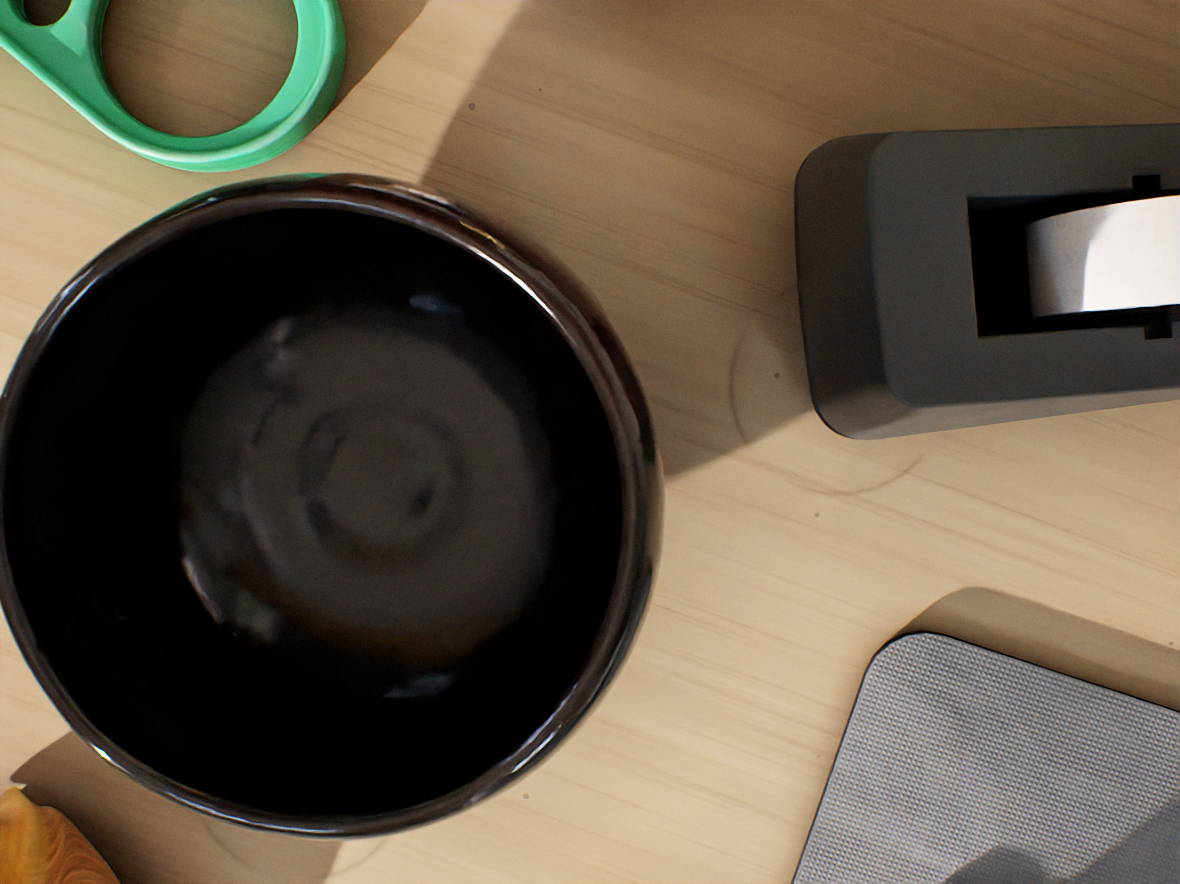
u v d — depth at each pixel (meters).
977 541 0.310
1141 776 0.307
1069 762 0.308
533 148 0.310
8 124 0.315
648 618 0.314
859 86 0.307
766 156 0.308
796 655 0.313
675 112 0.309
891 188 0.244
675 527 0.313
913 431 0.278
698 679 0.314
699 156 0.309
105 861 0.311
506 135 0.311
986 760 0.308
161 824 0.321
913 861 0.310
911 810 0.309
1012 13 0.305
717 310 0.310
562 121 0.310
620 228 0.310
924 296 0.247
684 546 0.313
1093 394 0.259
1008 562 0.310
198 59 0.313
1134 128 0.261
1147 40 0.304
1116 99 0.305
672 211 0.310
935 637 0.308
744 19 0.307
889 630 0.312
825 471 0.311
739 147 0.309
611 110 0.309
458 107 0.311
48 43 0.303
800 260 0.282
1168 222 0.244
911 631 0.312
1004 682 0.307
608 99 0.309
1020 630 0.311
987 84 0.306
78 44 0.303
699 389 0.311
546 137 0.310
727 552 0.313
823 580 0.312
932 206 0.248
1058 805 0.308
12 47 0.301
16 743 0.321
